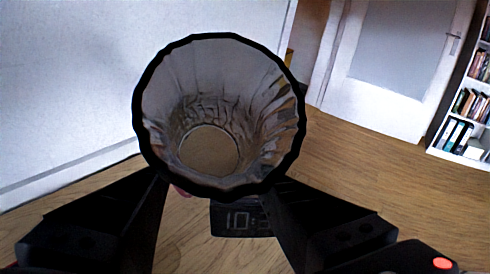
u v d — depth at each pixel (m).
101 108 0.280
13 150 0.097
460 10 1.442
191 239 0.234
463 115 1.474
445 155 1.537
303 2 2.262
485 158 1.370
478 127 1.622
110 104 0.299
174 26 0.409
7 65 0.101
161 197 0.077
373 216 0.060
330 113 1.950
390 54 1.708
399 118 1.731
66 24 0.195
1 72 0.092
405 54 1.665
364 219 0.059
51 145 0.170
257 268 0.221
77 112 0.229
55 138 0.180
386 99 1.752
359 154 1.472
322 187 0.443
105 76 0.282
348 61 1.824
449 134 1.504
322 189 0.437
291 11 0.851
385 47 1.715
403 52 1.668
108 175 0.264
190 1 0.428
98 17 0.249
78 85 0.230
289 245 0.062
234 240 0.263
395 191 1.135
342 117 1.914
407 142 1.736
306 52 2.318
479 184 1.192
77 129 0.228
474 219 0.847
